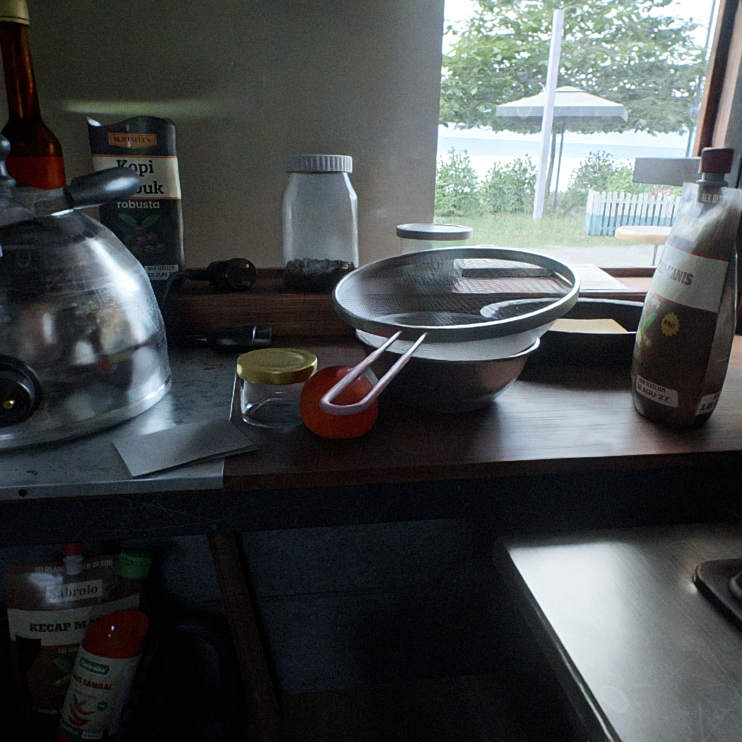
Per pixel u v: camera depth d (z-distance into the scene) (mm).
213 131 850
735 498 496
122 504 421
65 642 674
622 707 293
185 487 408
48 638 671
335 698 431
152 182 688
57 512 416
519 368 508
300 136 866
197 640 844
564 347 629
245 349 636
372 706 426
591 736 295
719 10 791
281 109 852
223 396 540
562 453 452
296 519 445
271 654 870
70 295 438
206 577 816
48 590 674
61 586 678
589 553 406
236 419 496
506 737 405
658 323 493
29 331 422
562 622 346
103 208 687
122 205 689
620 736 279
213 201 878
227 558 760
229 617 783
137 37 803
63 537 423
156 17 799
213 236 892
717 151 462
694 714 291
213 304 702
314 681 895
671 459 459
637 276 878
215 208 881
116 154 673
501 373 491
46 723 683
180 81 825
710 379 473
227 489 414
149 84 822
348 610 865
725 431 496
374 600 867
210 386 562
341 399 440
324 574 841
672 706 295
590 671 313
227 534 756
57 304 432
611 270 871
